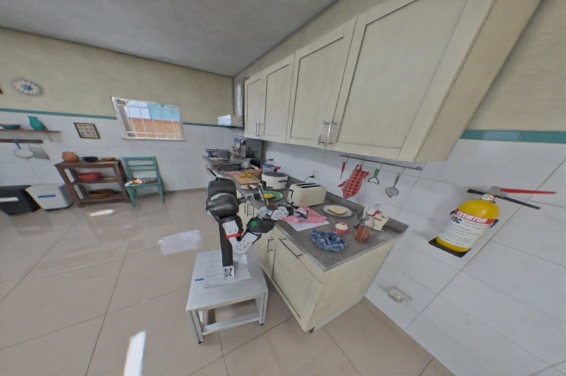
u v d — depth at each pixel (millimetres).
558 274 600
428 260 927
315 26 1294
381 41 658
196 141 3054
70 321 1084
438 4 514
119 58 2189
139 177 2894
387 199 1057
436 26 526
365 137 779
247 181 1749
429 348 1001
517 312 694
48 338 993
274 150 2130
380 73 680
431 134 604
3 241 1726
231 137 3313
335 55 835
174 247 1804
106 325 1076
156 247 1786
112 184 2760
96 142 2444
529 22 568
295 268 1009
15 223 2024
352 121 820
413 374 945
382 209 1094
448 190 808
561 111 548
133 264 1552
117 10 1352
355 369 949
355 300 1267
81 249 1689
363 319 1214
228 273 1039
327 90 911
